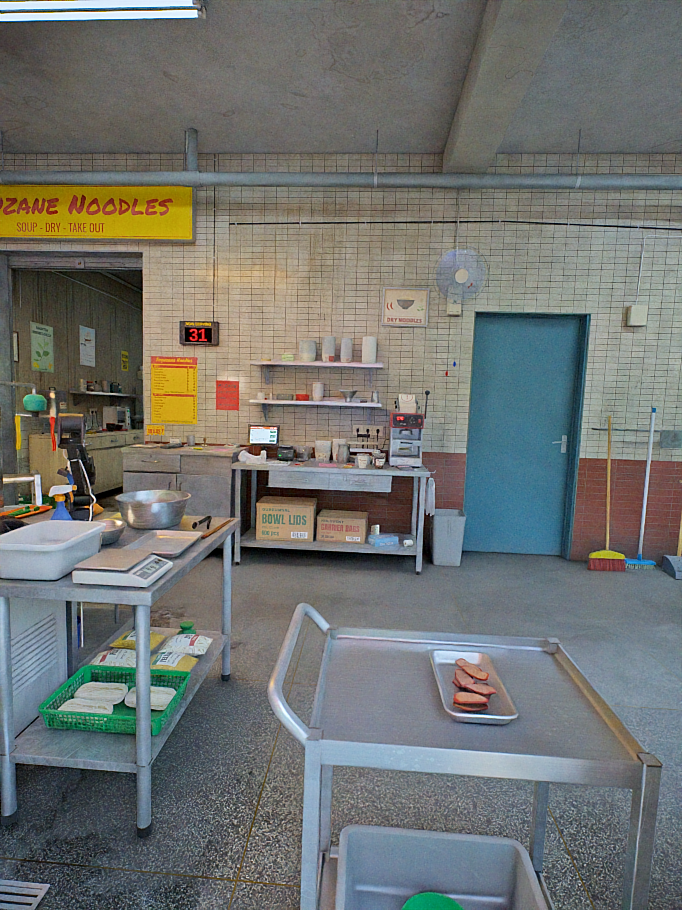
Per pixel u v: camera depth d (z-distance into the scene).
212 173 3.694
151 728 1.462
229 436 4.263
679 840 1.426
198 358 4.215
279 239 4.072
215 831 1.404
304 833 0.754
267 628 2.701
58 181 3.793
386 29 2.666
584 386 4.019
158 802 1.499
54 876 1.256
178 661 1.791
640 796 0.716
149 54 2.918
